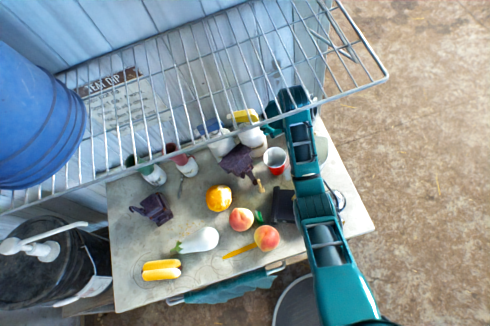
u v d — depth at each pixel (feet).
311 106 1.829
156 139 3.594
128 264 3.497
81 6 2.022
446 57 7.103
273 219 3.235
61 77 2.463
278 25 2.624
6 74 1.589
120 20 2.179
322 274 1.583
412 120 6.617
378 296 5.375
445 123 6.449
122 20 2.183
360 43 7.736
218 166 3.802
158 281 3.352
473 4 7.560
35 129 1.754
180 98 3.080
